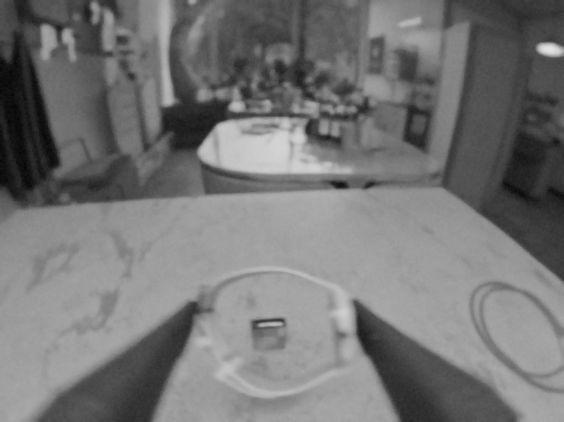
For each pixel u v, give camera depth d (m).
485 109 1.374
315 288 0.349
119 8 1.620
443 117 1.737
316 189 0.740
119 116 2.056
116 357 0.057
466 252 0.416
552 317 0.240
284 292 0.341
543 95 3.005
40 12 0.774
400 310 0.306
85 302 0.279
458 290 0.330
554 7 1.988
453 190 1.757
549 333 0.220
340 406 0.196
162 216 0.505
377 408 0.190
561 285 0.299
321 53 4.263
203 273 0.365
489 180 1.579
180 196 2.200
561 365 0.172
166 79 3.805
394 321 0.291
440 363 0.055
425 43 2.635
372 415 0.183
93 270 0.339
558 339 0.207
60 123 1.313
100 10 1.446
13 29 0.676
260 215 0.525
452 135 1.592
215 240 0.441
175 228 0.468
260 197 0.599
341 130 1.046
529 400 0.152
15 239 0.375
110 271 0.344
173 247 0.415
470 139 1.526
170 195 2.214
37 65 0.962
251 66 4.019
